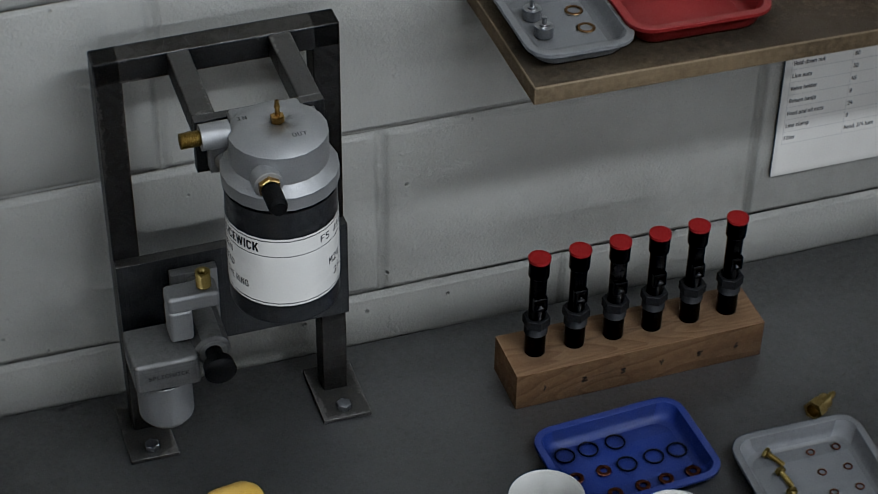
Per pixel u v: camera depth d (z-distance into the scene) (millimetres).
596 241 2128
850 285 2186
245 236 1623
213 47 1741
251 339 2058
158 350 1833
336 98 1818
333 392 2039
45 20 1747
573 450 1984
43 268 1917
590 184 2074
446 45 1906
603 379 2045
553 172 2048
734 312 2081
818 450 1986
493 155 2009
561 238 2109
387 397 2042
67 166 1852
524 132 2002
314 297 1665
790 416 2027
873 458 1957
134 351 1832
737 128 2091
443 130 1968
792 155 2135
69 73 1790
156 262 1853
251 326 1939
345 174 1964
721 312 2077
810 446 1990
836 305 2160
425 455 1979
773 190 2165
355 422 2014
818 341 2115
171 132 1867
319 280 1657
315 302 1670
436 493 1940
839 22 1814
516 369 2011
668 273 2192
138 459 1961
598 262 2147
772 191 2165
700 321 2070
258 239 1617
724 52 1772
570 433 1989
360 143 1946
